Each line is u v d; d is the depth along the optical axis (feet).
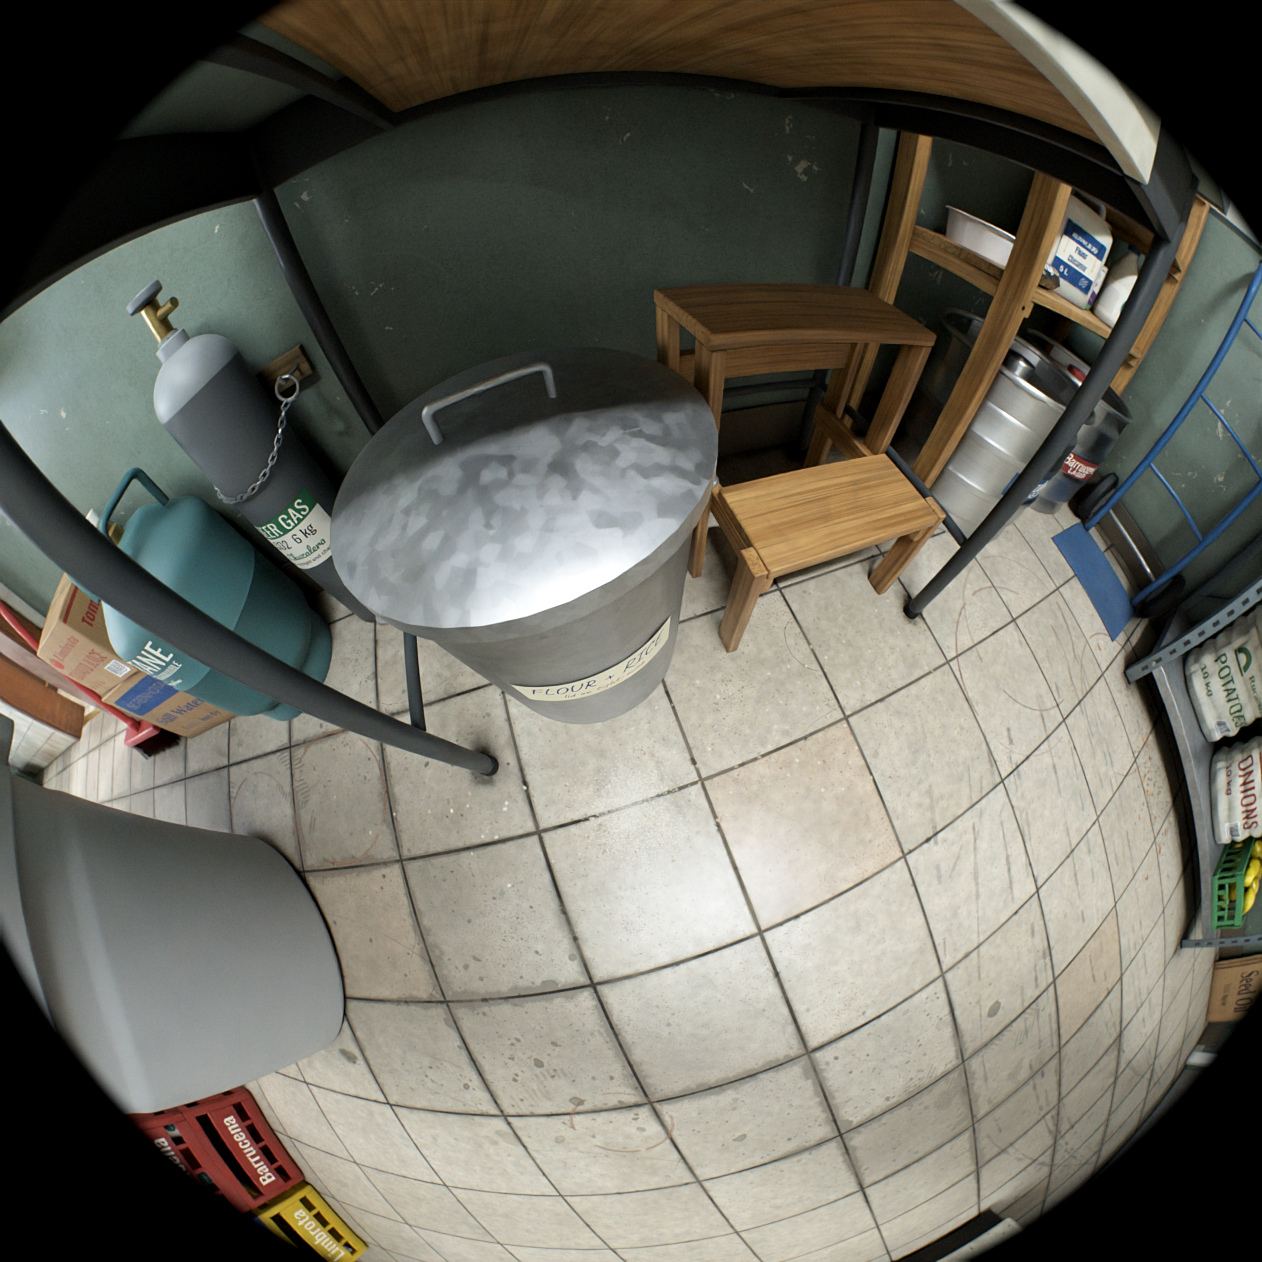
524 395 0.974
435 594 0.765
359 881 1.576
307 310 0.915
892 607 2.189
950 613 2.149
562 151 0.868
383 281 1.103
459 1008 1.280
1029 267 0.749
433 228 0.997
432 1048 1.131
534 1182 0.633
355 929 1.438
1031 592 2.184
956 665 1.993
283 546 1.494
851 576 2.297
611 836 1.726
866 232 1.393
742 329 1.059
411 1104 0.881
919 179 0.924
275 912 1.127
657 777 1.847
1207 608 1.253
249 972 0.725
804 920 1.477
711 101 0.721
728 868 1.630
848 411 2.049
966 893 1.399
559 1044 1.212
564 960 1.442
